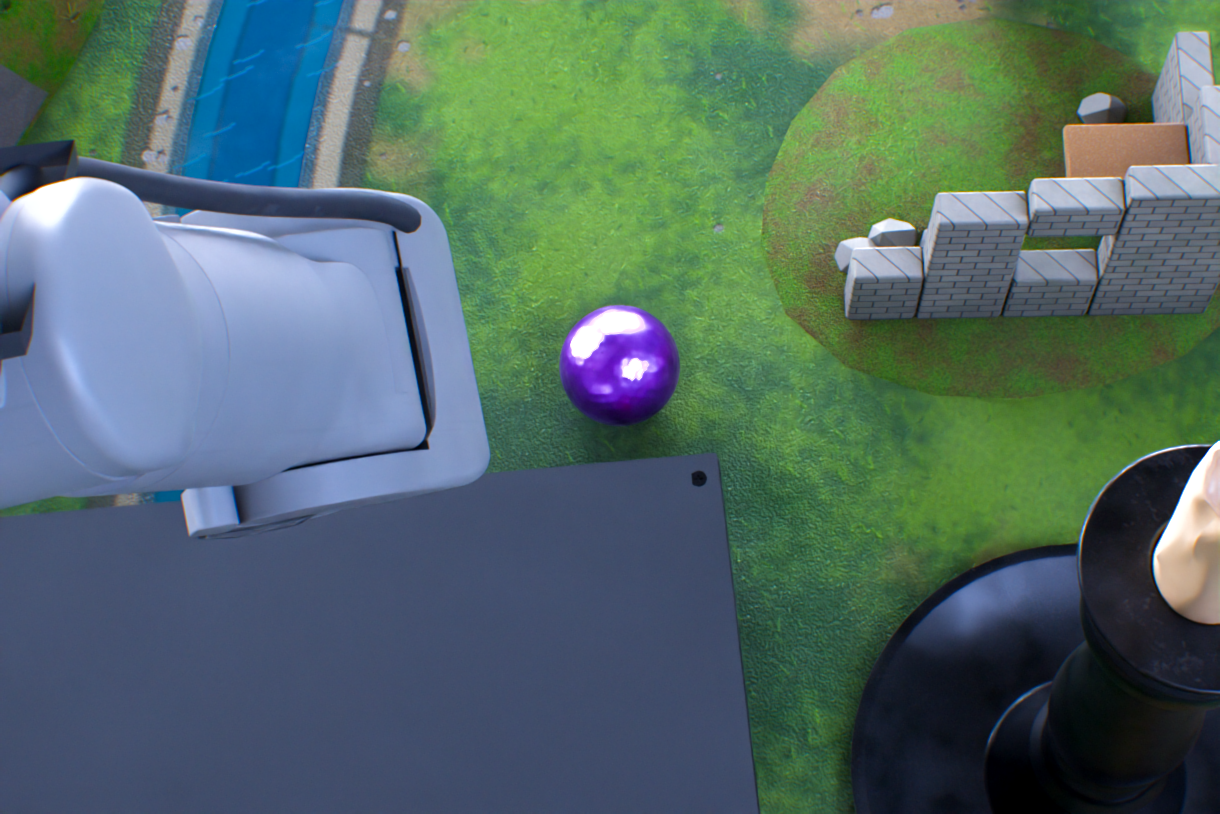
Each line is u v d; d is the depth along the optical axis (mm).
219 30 1158
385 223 817
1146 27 1168
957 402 1112
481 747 985
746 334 1119
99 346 644
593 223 1134
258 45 1156
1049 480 1102
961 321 1119
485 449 866
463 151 1143
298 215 778
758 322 1121
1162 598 842
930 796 1057
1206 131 1056
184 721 986
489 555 1008
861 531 1094
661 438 1104
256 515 797
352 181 1137
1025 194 1046
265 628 997
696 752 986
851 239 1127
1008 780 1049
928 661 1071
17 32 1129
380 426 789
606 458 1101
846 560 1090
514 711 989
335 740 985
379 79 1152
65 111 1145
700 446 1104
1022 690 1073
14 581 1001
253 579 1003
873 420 1109
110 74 1151
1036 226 1044
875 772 1054
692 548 1010
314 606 1000
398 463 808
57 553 1005
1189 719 936
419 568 1006
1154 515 850
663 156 1144
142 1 1162
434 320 843
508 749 985
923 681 1069
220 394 709
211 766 981
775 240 1129
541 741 986
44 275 638
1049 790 1022
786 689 1072
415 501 1014
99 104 1146
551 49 1159
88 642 994
